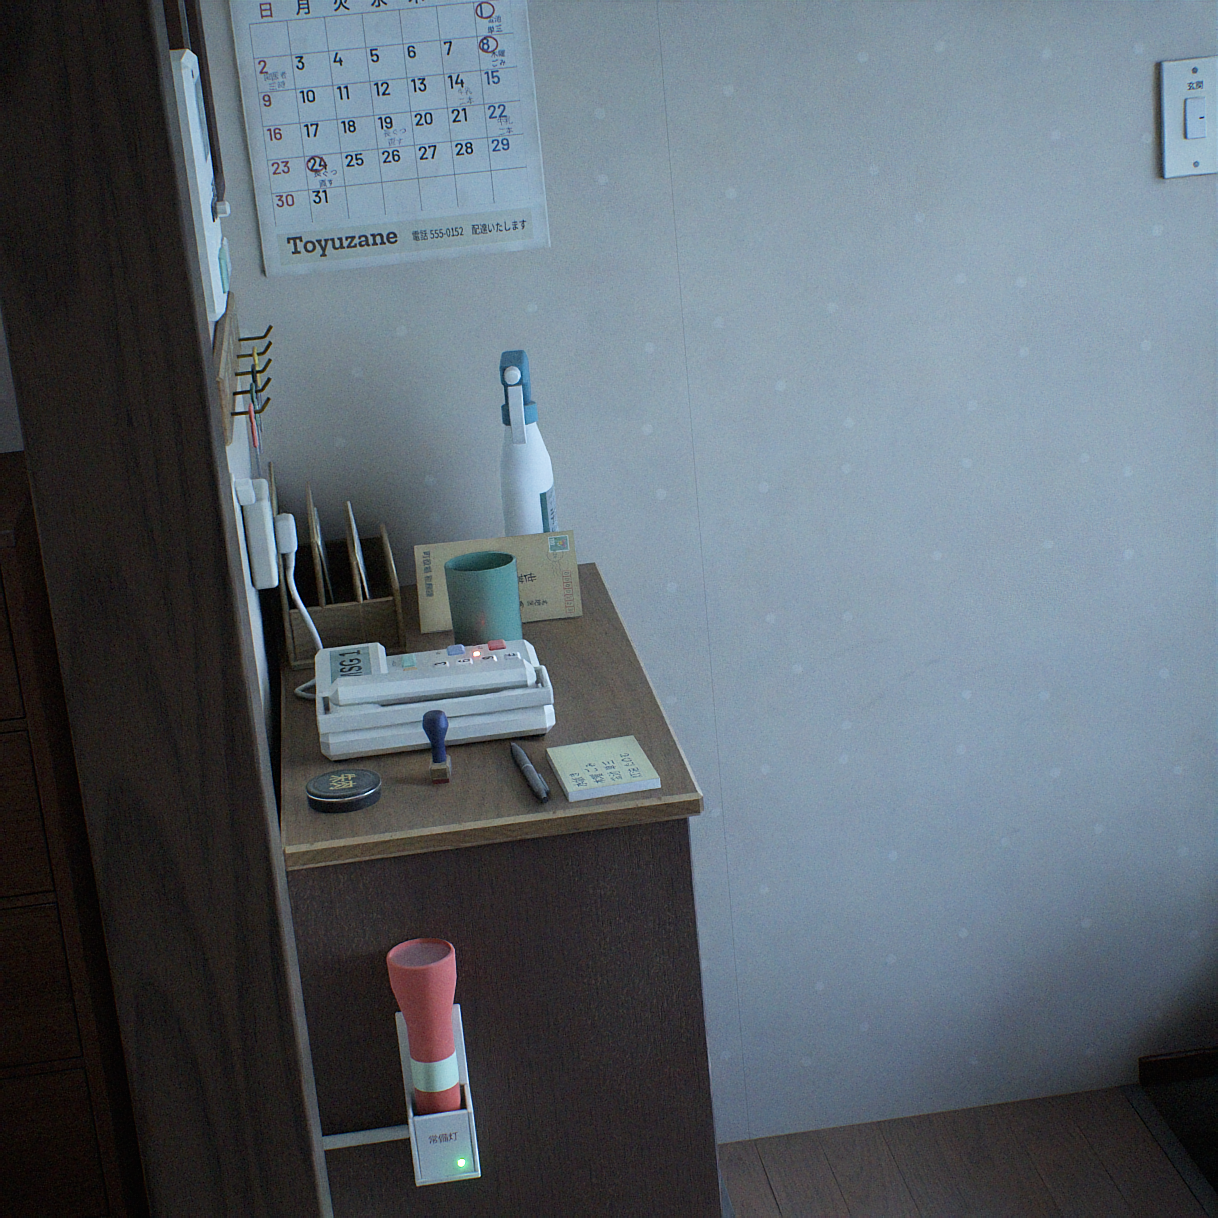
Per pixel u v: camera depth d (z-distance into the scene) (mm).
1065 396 2625
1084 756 2750
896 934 2784
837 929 2772
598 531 2602
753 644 2661
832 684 2686
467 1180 2024
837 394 2592
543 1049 1998
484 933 1962
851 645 2676
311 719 2196
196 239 1712
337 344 2509
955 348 2594
